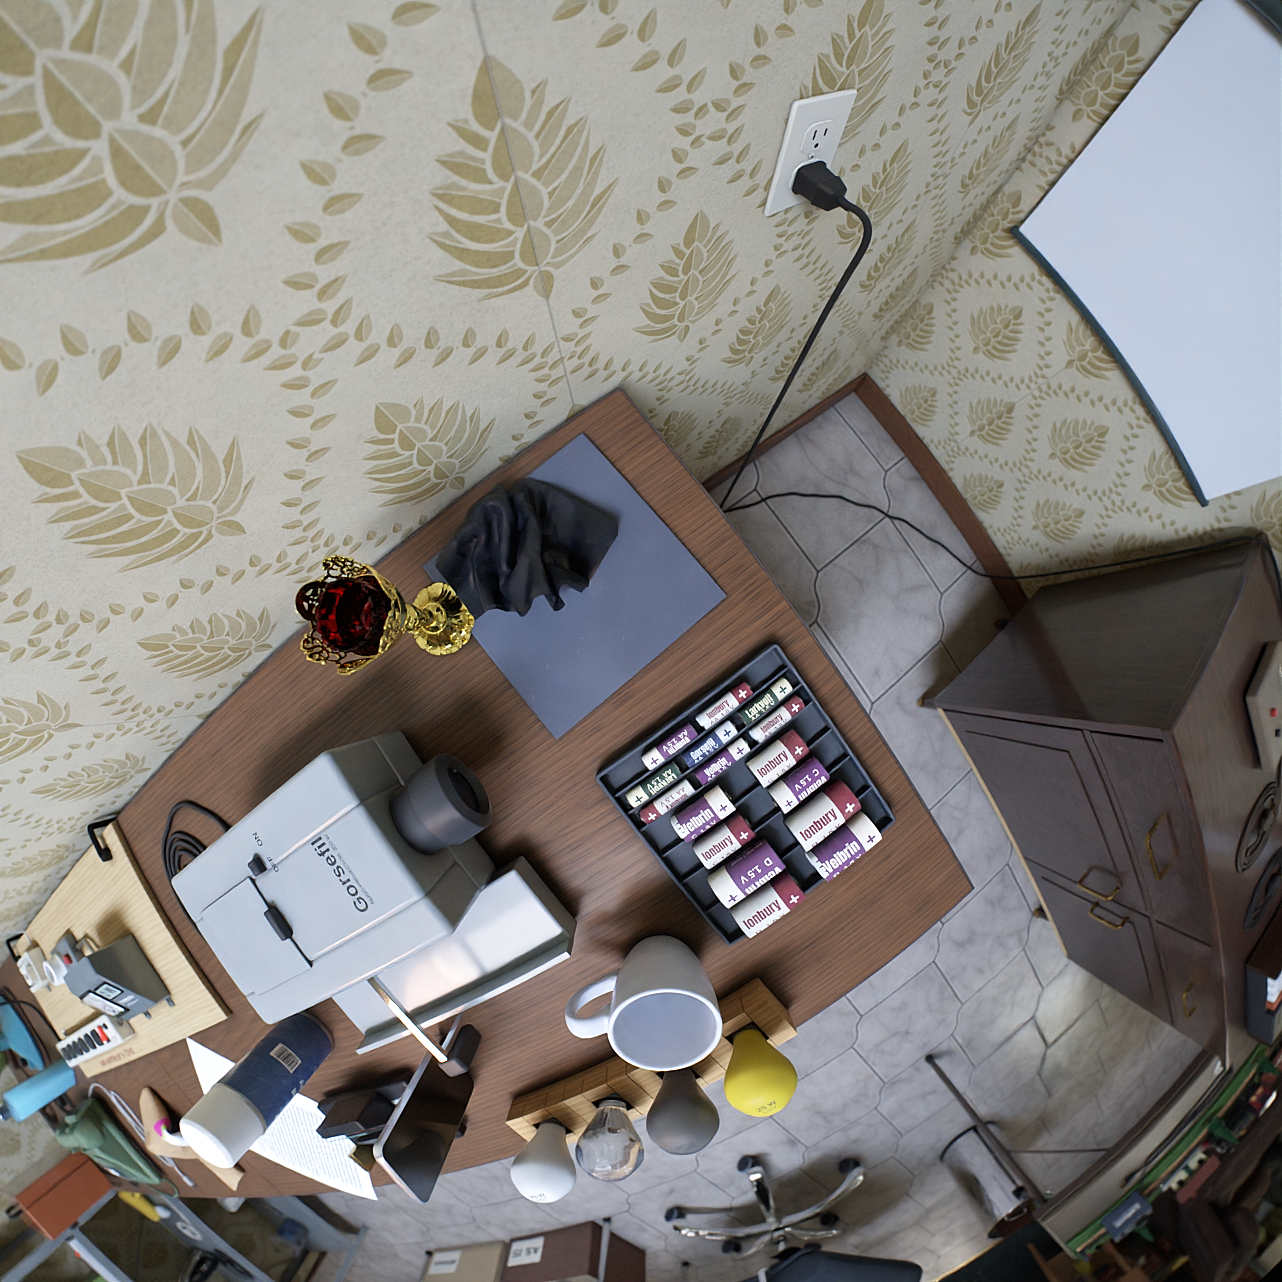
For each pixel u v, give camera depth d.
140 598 0.251
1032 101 0.295
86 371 0.124
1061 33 0.184
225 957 0.275
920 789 1.118
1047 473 0.809
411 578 0.428
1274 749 0.324
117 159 0.073
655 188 0.255
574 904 0.396
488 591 0.396
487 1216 0.977
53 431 0.128
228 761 0.415
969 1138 0.922
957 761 1.121
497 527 0.400
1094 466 0.687
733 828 0.374
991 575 1.100
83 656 0.236
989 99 0.277
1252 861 0.331
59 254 0.081
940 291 0.772
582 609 0.417
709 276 0.386
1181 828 0.394
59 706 0.242
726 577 0.420
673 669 0.414
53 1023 0.359
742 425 0.898
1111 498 0.684
